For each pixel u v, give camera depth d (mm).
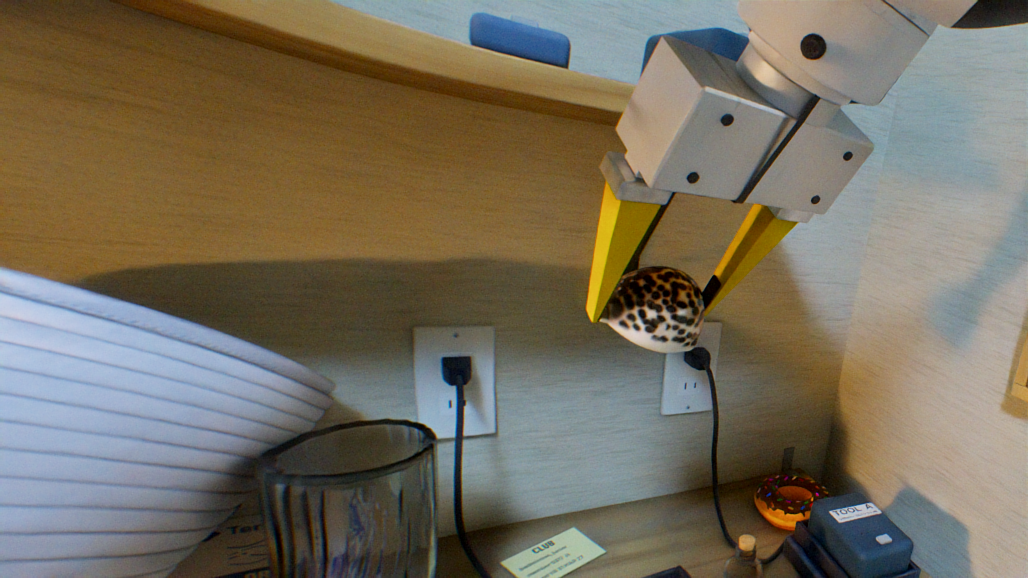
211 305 363
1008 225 623
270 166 359
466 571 470
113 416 252
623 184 243
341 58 257
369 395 432
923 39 250
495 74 256
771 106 253
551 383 547
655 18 502
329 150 373
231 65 339
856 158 322
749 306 696
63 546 250
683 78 223
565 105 300
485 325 479
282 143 359
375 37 223
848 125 319
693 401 671
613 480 631
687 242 610
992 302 642
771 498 672
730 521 666
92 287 338
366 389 429
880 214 775
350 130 377
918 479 731
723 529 630
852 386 825
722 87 229
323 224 382
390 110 387
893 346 761
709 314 659
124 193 333
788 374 774
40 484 242
